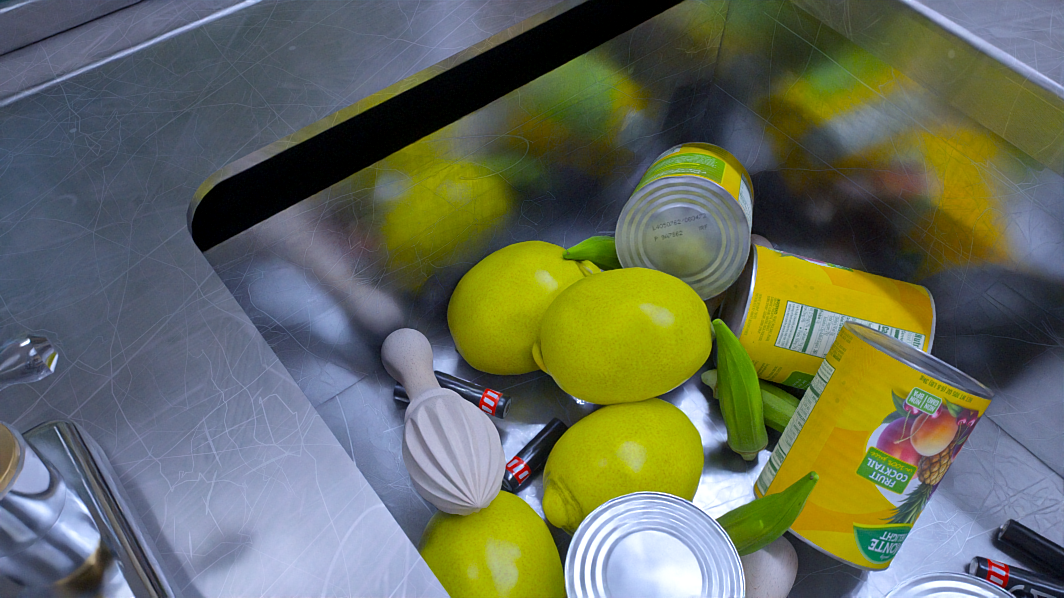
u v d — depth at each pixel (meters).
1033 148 0.415
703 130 0.605
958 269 0.488
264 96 0.388
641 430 0.439
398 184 0.441
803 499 0.402
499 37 0.416
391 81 0.394
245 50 0.405
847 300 0.481
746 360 0.464
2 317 0.319
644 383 0.441
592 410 0.530
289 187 0.394
